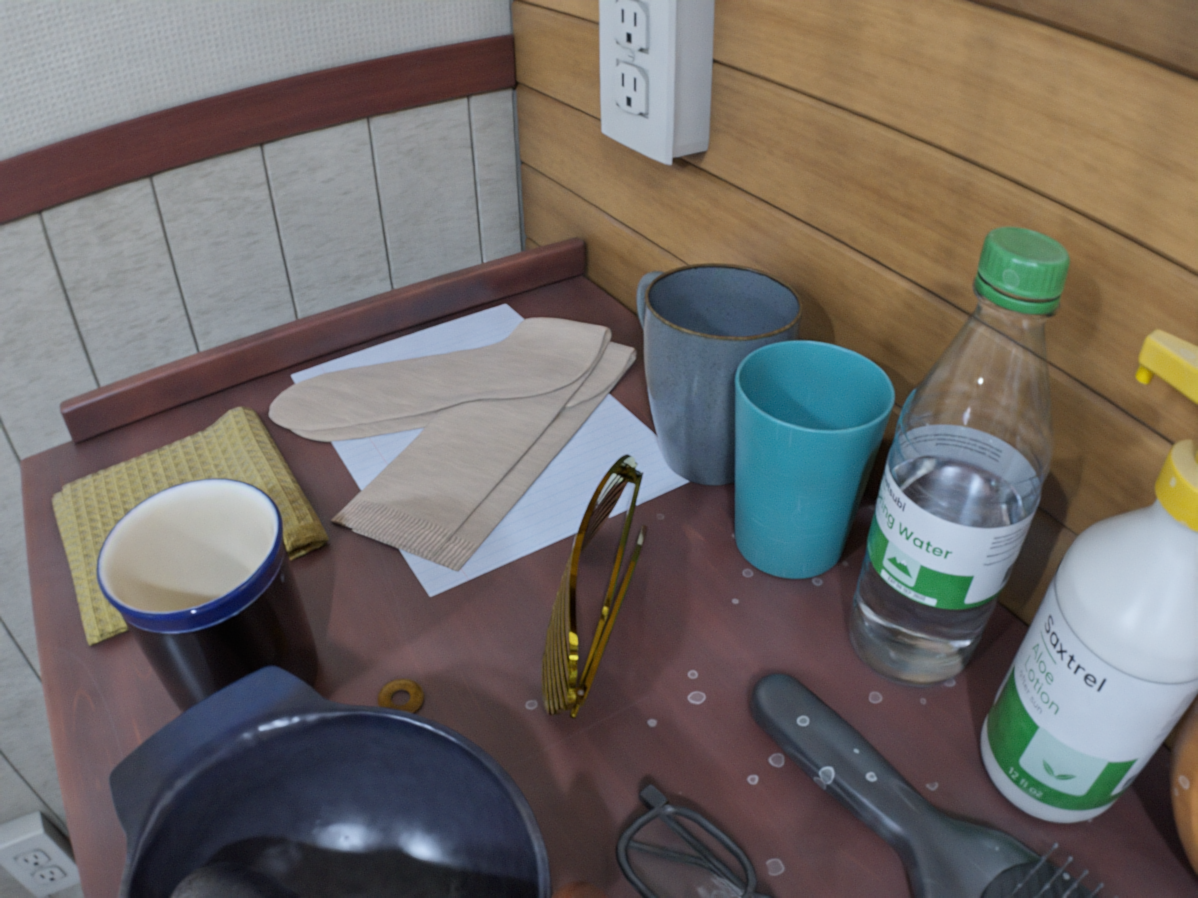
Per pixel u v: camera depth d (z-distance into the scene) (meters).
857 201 0.423
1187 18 0.242
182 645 0.319
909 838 0.311
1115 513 0.349
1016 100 0.320
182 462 0.507
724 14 0.450
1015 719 0.320
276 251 0.658
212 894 0.249
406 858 0.317
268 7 0.549
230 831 0.298
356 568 0.449
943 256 0.388
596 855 0.328
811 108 0.424
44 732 0.765
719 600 0.431
